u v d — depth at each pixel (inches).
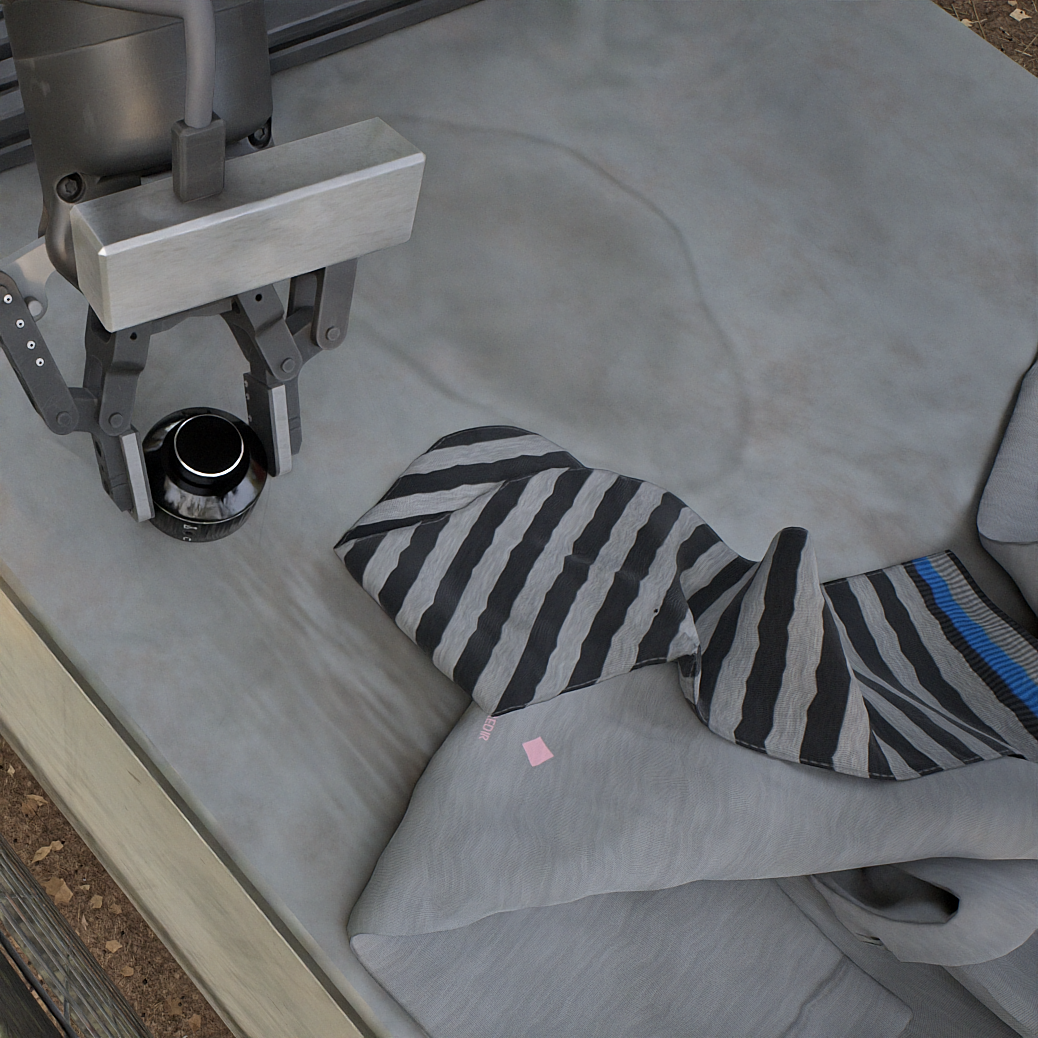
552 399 15.14
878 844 11.50
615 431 14.98
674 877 11.77
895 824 11.52
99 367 12.95
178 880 20.46
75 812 34.95
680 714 12.92
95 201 9.27
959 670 13.63
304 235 9.37
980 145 16.75
